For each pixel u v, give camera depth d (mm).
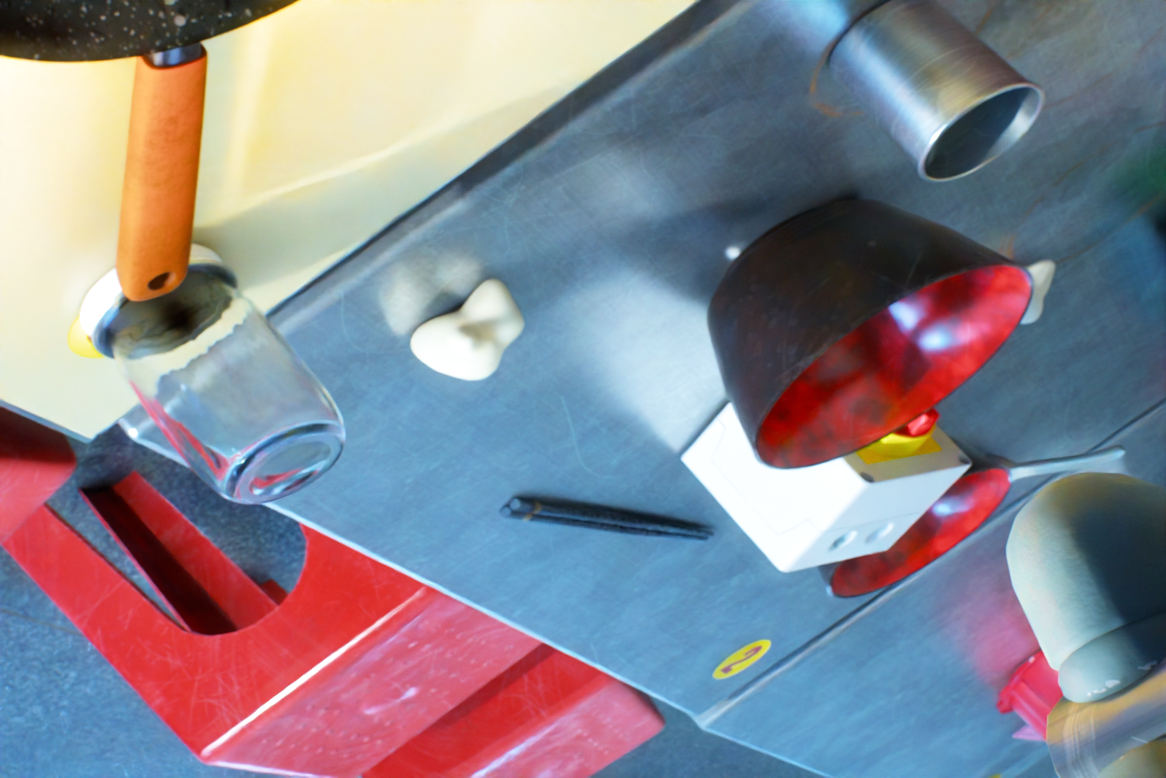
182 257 953
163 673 2195
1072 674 216
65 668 2929
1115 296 1652
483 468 1336
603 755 2779
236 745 2171
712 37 1094
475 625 2247
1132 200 1525
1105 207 1511
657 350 1331
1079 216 1500
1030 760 2738
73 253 967
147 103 865
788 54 1143
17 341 997
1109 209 1517
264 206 1012
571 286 1216
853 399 1358
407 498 1315
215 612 2531
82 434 1083
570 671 2583
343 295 1106
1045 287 1504
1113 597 215
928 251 1231
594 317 1258
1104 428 1878
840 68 1160
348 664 2156
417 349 1164
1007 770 2715
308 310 1105
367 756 2376
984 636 2194
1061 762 215
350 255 1107
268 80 943
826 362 1361
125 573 2813
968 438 1730
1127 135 1436
